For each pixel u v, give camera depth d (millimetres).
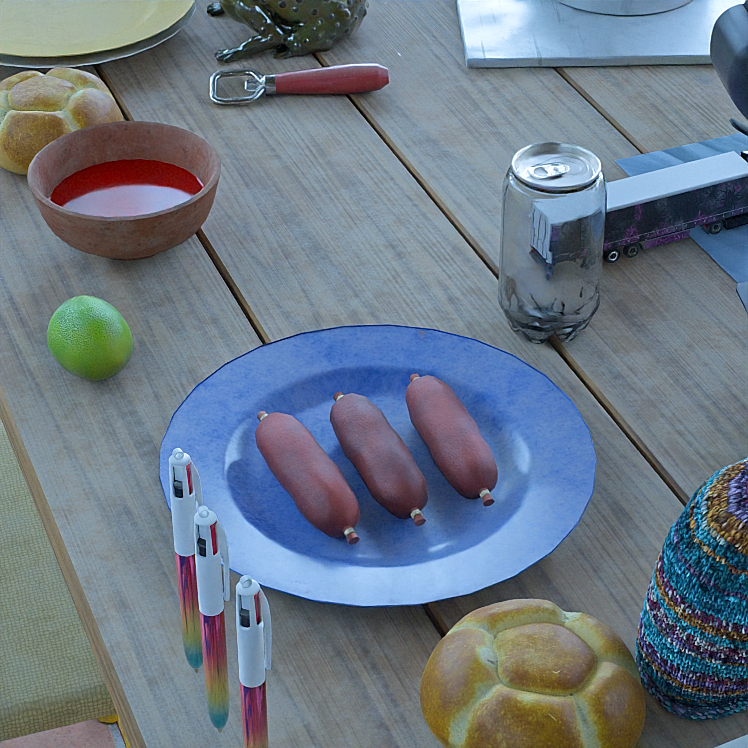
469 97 1405
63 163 1246
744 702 898
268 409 1078
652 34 1472
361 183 1303
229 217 1266
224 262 1221
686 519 882
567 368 1128
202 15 1517
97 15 1489
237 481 1029
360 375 1104
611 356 1138
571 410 1064
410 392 1066
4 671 1315
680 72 1439
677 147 1343
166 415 1089
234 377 1091
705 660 872
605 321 1168
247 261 1222
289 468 1006
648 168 1319
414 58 1456
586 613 957
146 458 1057
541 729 836
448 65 1447
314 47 1452
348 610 958
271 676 920
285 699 908
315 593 942
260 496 1025
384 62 1451
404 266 1218
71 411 1092
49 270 1213
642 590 971
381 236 1247
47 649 1333
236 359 1103
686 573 868
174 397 1103
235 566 958
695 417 1089
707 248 1235
